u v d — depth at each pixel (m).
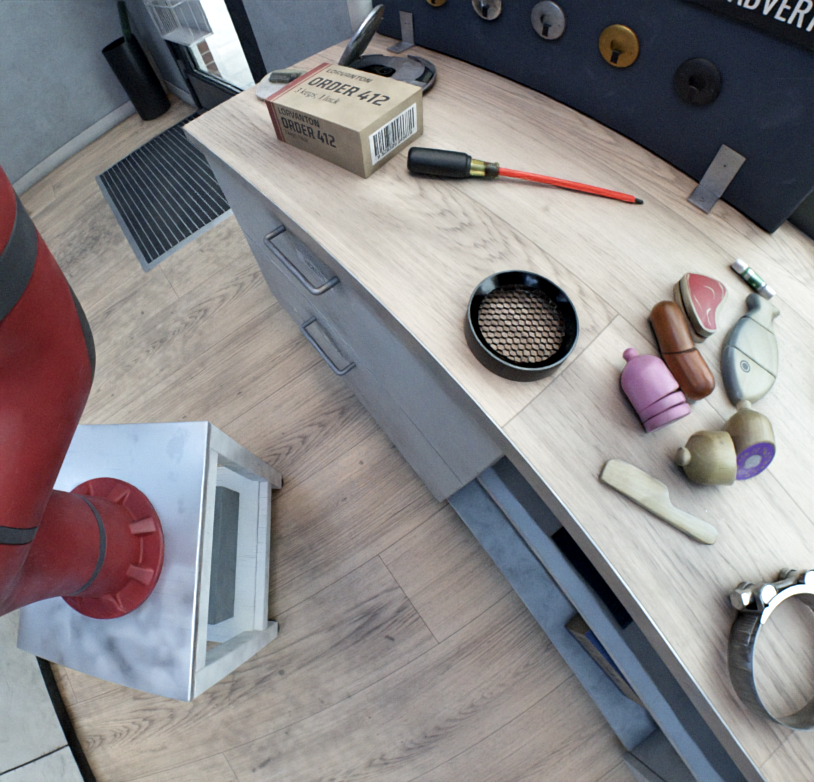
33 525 0.249
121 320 1.392
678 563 0.179
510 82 0.463
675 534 0.189
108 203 1.802
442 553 0.752
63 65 1.847
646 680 0.289
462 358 0.319
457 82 0.496
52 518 0.385
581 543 0.231
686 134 0.275
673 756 0.279
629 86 0.306
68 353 0.254
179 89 2.020
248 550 0.759
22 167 2.151
